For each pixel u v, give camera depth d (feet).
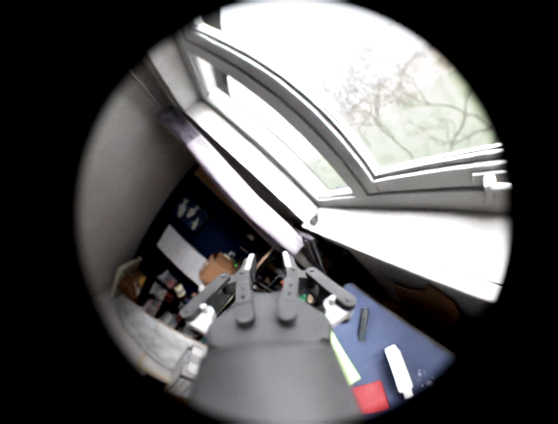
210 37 0.542
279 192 2.614
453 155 0.434
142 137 1.884
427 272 0.563
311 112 0.980
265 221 2.423
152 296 4.590
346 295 0.280
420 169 0.700
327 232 1.924
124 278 3.029
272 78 0.835
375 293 2.820
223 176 2.188
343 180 1.498
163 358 2.213
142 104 1.285
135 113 1.282
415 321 1.574
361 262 2.088
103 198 1.555
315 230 2.264
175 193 4.968
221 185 2.177
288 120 1.231
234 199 2.252
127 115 1.137
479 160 0.289
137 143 1.850
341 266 3.769
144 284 3.262
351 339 0.982
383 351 0.674
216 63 0.851
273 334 0.190
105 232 1.965
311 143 1.335
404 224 0.957
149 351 2.058
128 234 3.231
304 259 4.233
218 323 0.198
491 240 0.269
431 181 0.653
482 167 0.278
